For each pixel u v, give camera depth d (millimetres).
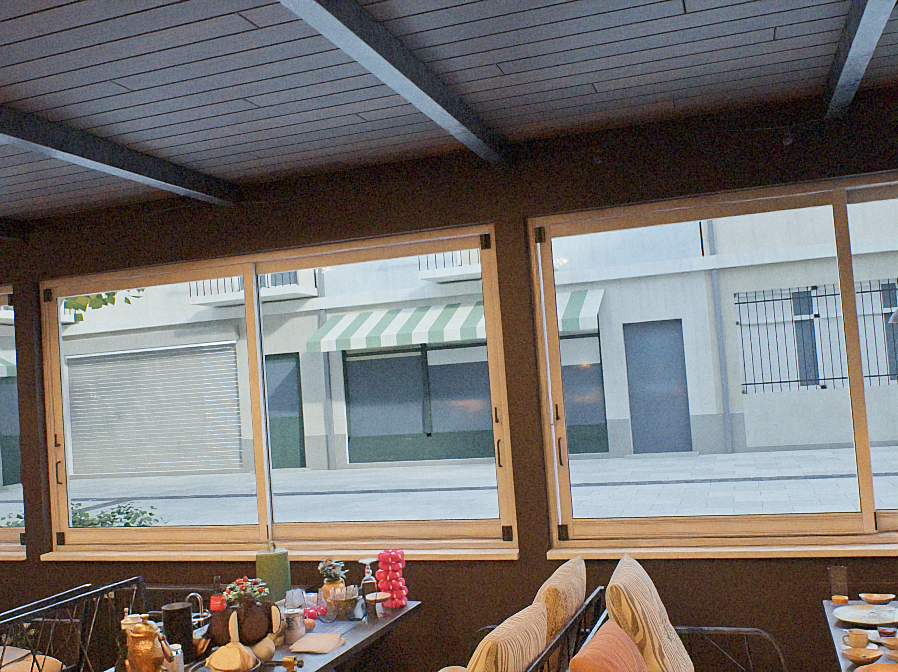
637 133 3776
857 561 3467
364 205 4169
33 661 3856
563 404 3921
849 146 3511
